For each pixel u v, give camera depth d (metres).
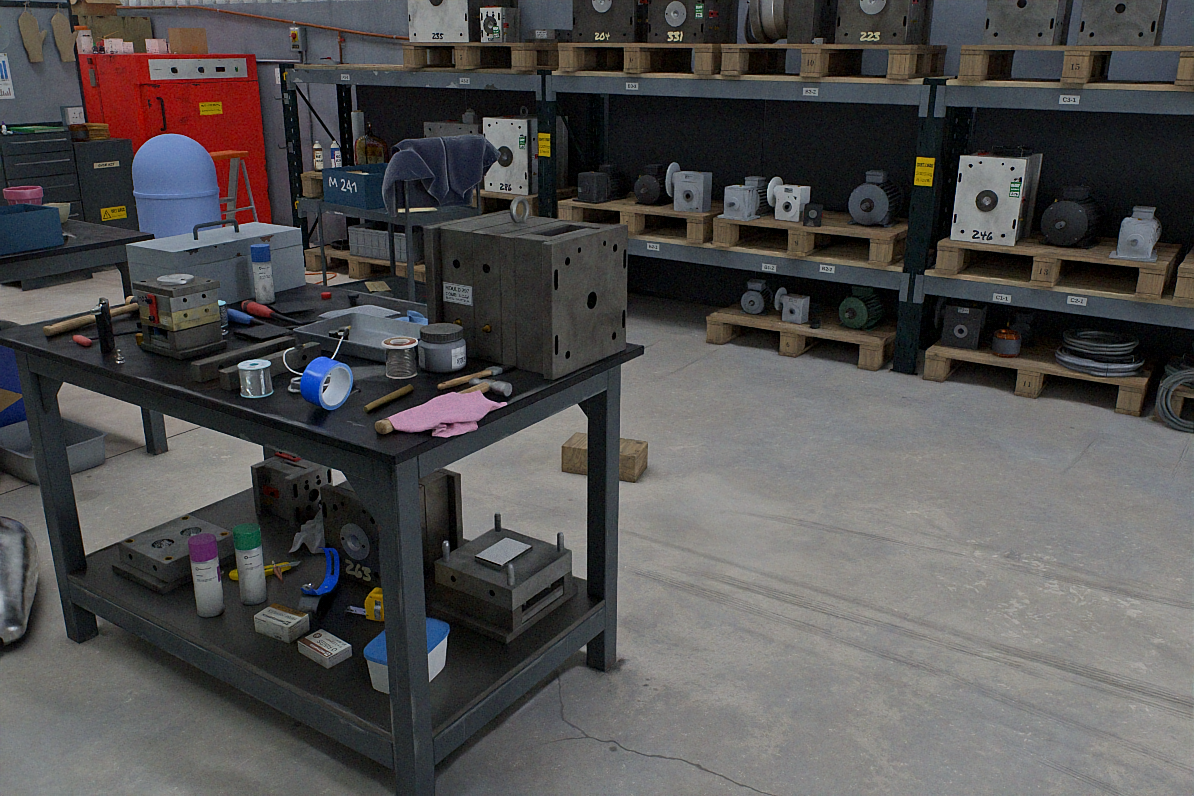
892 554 3.344
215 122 7.918
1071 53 4.346
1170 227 4.868
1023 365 4.811
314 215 8.346
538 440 4.287
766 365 5.300
